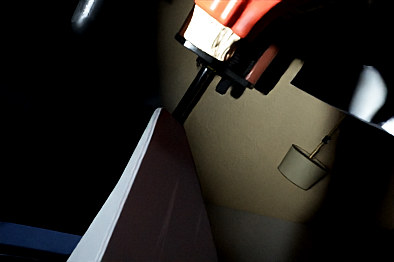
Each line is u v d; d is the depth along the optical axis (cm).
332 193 257.6
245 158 251.7
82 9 47.1
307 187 222.5
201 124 244.2
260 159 251.2
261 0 7.1
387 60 40.7
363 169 249.2
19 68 228.3
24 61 235.7
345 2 60.6
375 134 239.3
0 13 225.7
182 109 214.7
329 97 50.2
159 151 8.5
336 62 54.5
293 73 227.7
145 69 232.5
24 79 225.2
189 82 233.9
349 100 43.4
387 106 33.7
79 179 260.6
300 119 238.6
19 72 226.5
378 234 267.7
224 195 263.9
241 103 237.0
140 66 232.0
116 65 232.8
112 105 243.1
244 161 252.6
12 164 261.8
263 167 253.4
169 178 8.6
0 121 252.7
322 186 256.0
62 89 241.2
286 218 267.8
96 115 246.6
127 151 255.4
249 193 261.9
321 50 63.6
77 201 229.4
